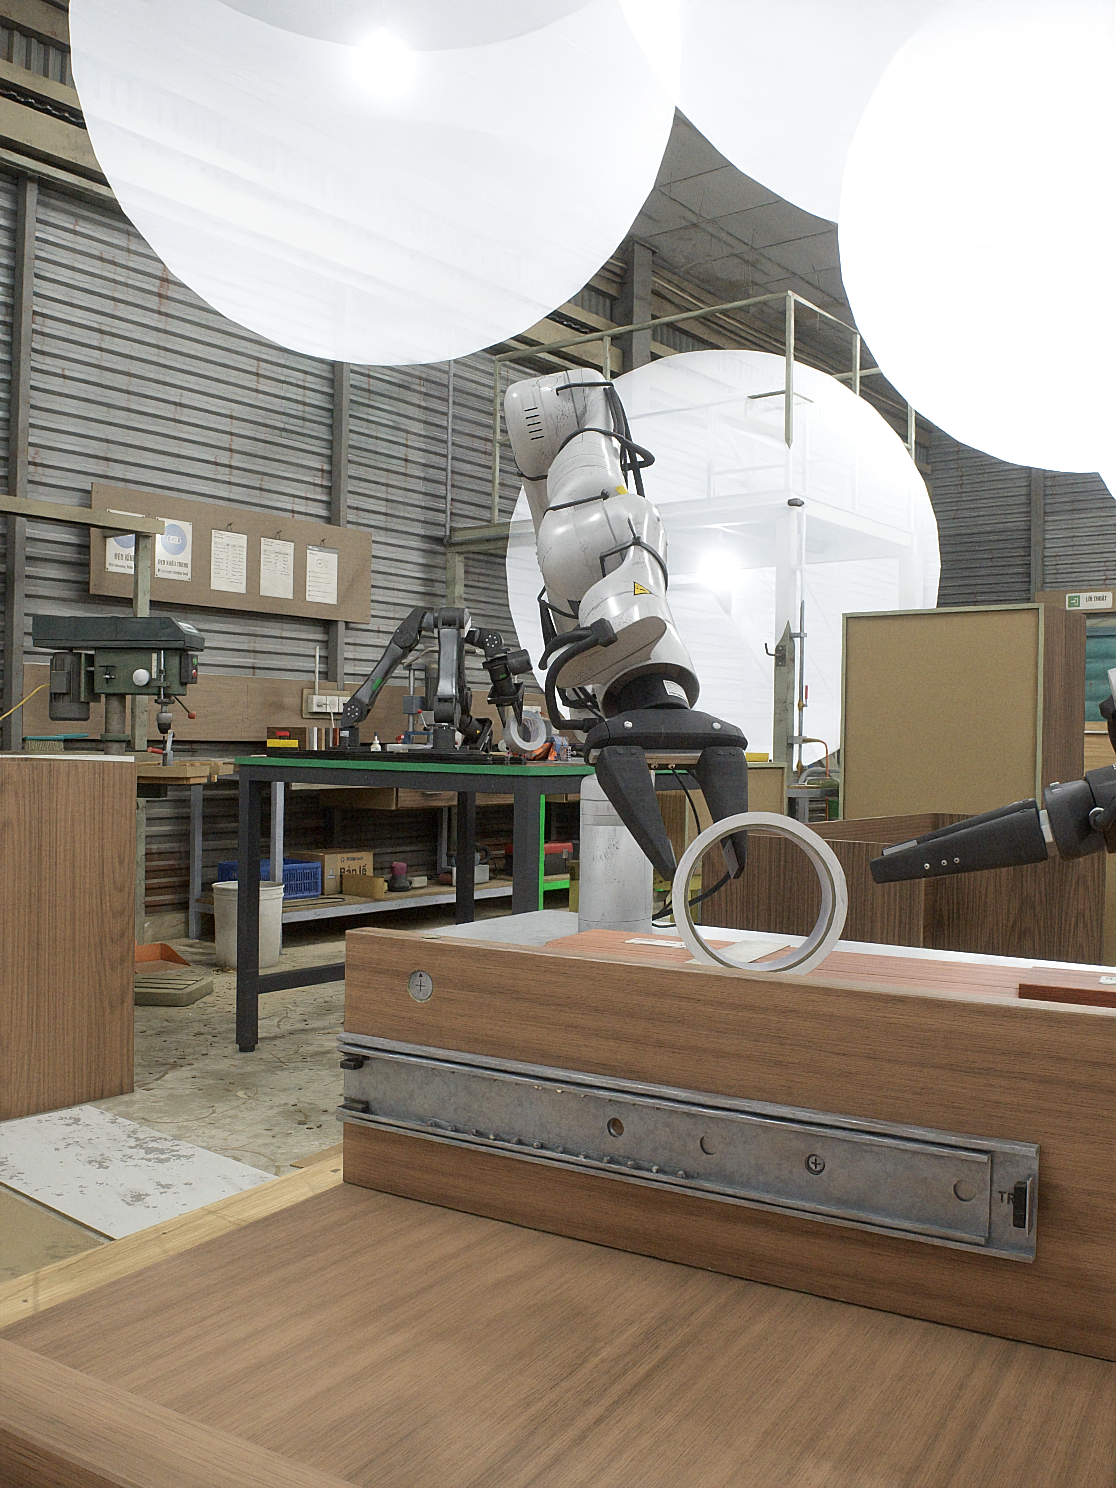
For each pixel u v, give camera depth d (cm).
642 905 157.8
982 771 476.0
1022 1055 50.3
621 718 89.4
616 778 86.6
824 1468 41.2
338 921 681.4
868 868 300.7
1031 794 464.5
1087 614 1180.3
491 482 796.3
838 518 652.5
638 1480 40.4
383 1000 66.6
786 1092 55.3
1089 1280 48.9
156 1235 64.5
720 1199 56.0
